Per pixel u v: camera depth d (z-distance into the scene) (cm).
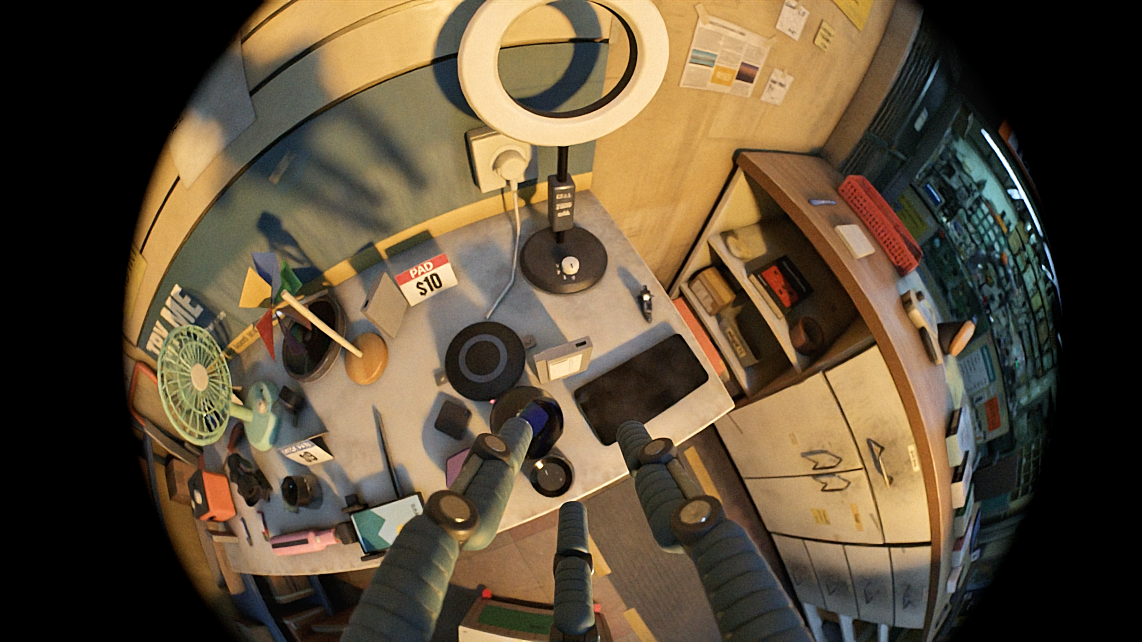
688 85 35.4
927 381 34.0
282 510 20.5
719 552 5.1
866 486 46.0
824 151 64.2
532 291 38.7
